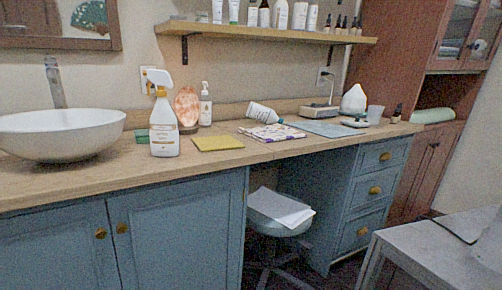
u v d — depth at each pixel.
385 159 1.277
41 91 0.955
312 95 1.598
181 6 1.068
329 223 1.399
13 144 0.631
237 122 1.318
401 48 1.361
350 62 1.618
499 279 0.645
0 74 0.884
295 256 1.539
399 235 0.806
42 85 0.950
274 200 1.339
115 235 0.759
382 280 1.498
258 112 1.256
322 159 1.361
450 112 1.720
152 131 0.796
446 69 1.382
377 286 1.457
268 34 1.092
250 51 1.290
